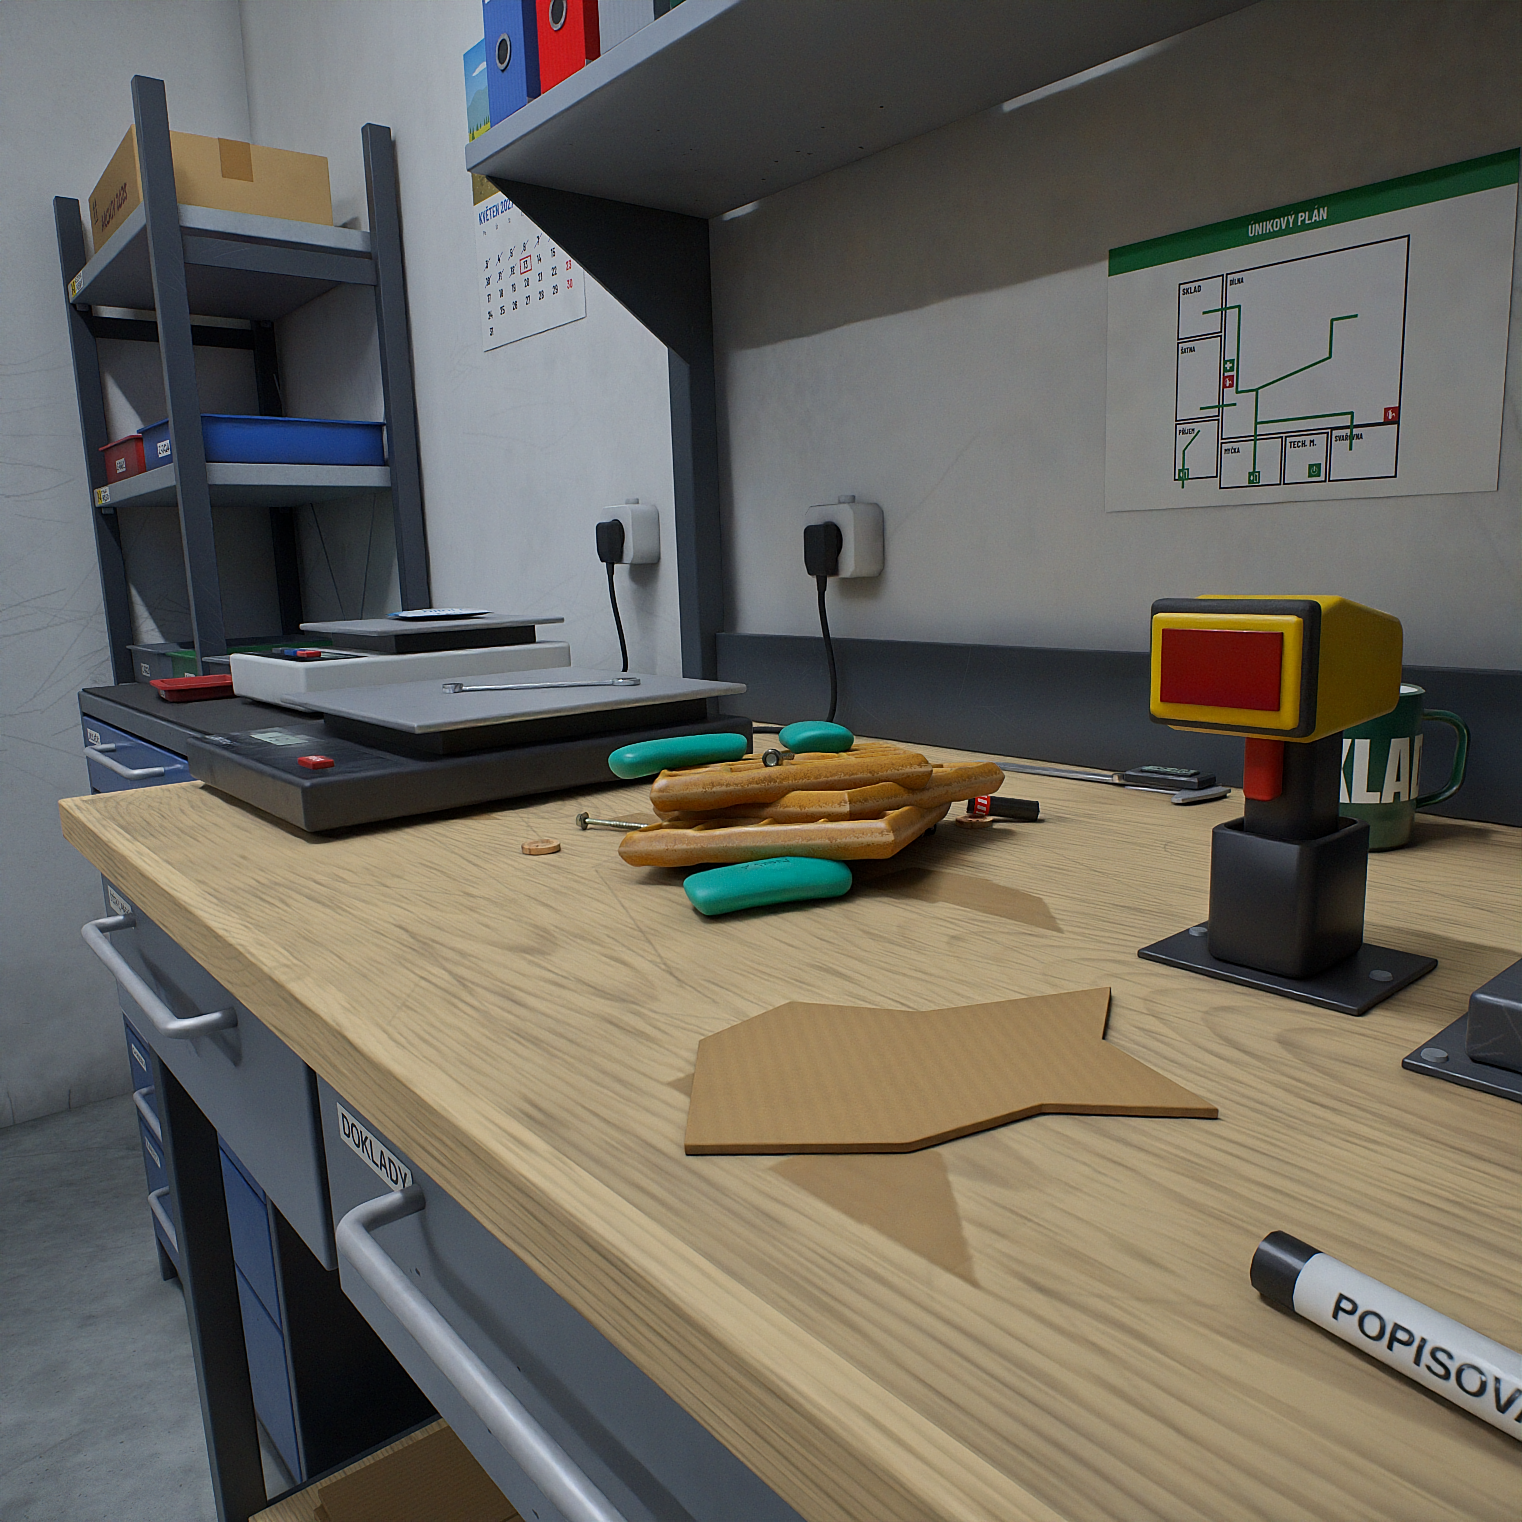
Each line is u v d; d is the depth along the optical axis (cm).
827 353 120.4
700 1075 41.4
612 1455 36.6
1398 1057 41.9
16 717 225.9
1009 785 92.6
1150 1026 45.4
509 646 134.0
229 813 91.5
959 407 108.1
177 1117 103.5
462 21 167.8
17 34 212.9
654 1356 31.0
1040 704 101.6
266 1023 56.7
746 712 133.7
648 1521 35.3
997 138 100.7
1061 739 100.4
